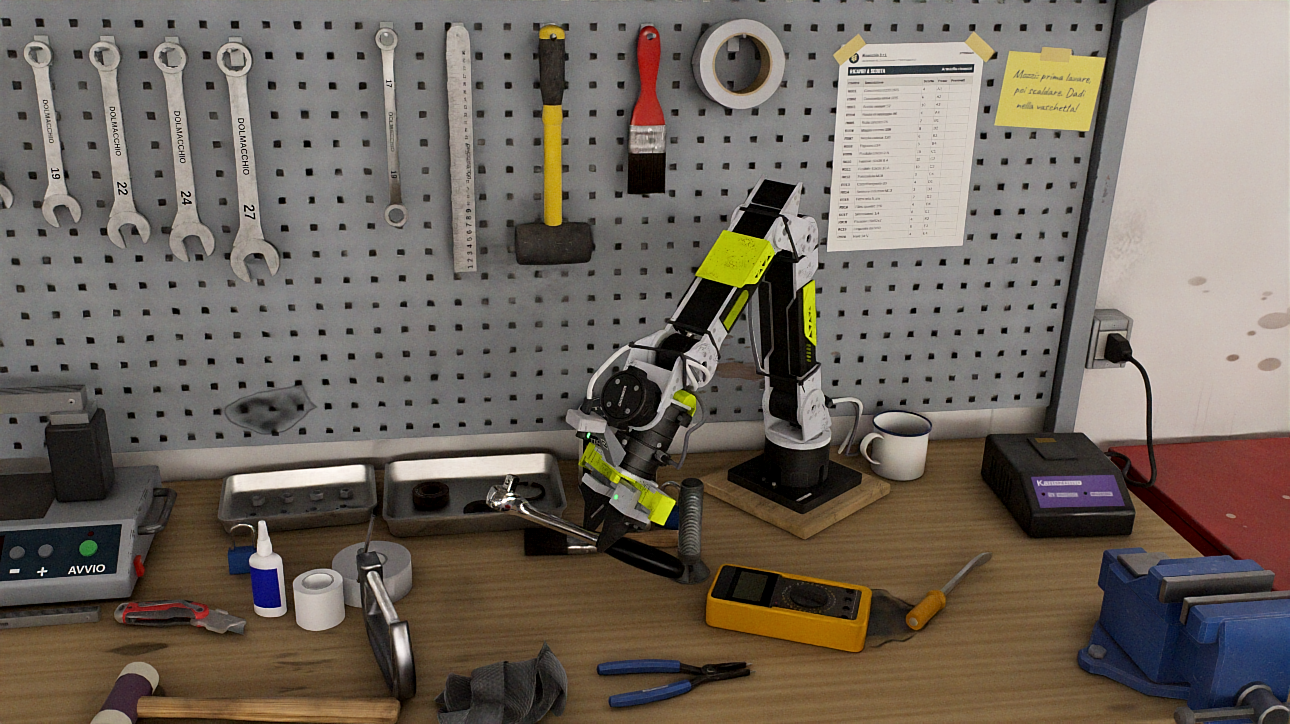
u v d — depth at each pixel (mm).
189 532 1672
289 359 1744
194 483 1800
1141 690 1395
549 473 1837
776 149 1748
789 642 1469
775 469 1816
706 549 1662
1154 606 1370
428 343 1769
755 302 1831
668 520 1702
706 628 1491
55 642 1437
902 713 1353
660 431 1470
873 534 1710
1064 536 1711
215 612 1475
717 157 1738
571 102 1675
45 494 1594
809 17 1686
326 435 1796
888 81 1736
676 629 1488
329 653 1428
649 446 1469
